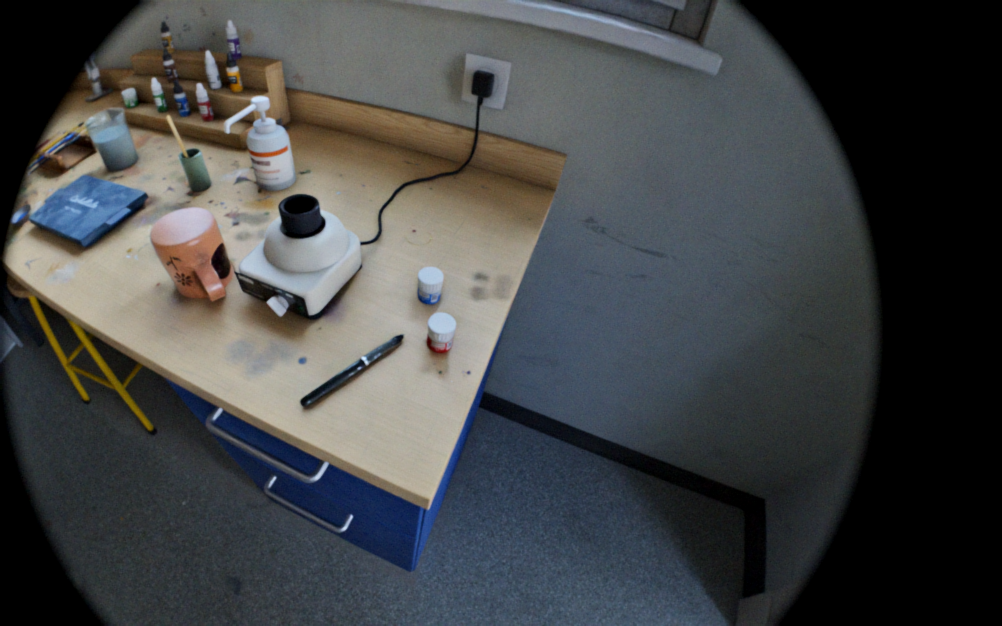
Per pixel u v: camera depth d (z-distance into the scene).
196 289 0.493
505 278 0.579
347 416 0.418
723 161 0.605
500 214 0.684
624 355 1.007
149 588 0.976
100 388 1.355
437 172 0.759
